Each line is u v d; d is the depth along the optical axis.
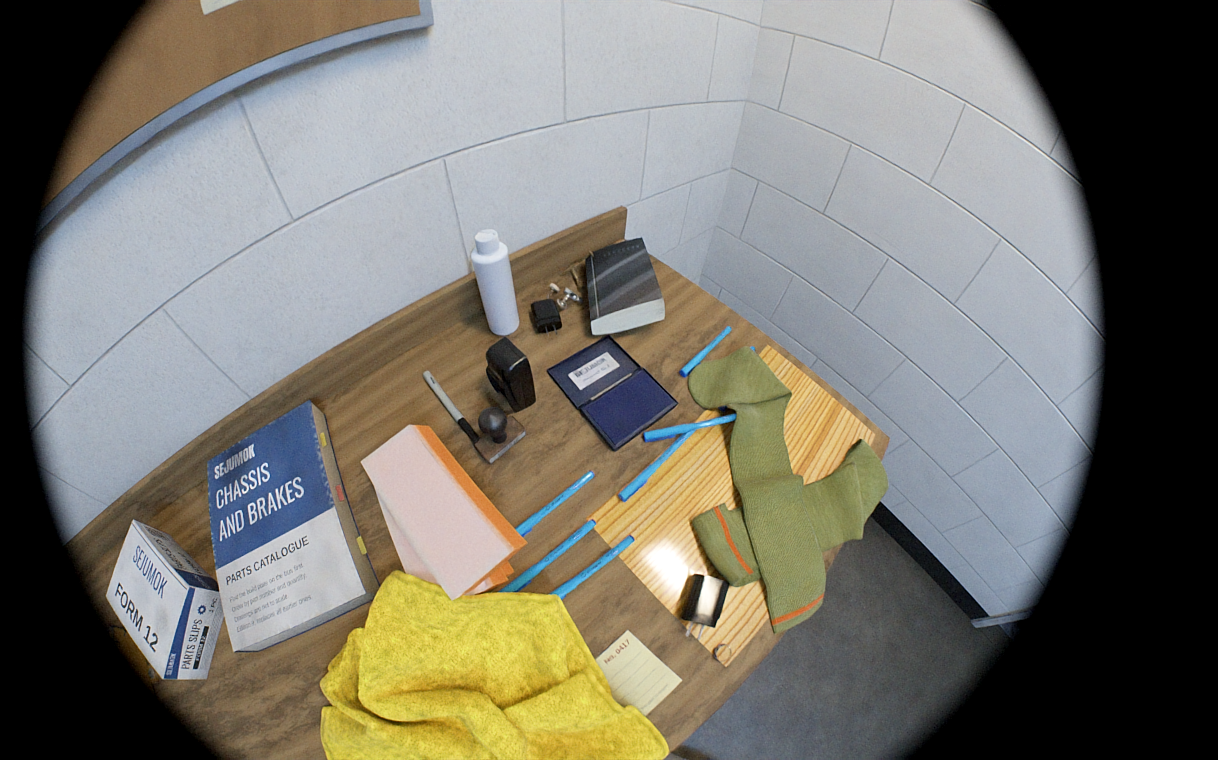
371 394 0.467
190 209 0.220
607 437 0.412
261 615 0.224
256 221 0.283
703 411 0.440
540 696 0.216
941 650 0.500
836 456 0.378
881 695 0.487
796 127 0.643
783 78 0.593
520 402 0.430
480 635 0.261
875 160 0.528
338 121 0.284
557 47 0.376
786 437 0.405
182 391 0.299
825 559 0.296
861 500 0.329
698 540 0.333
